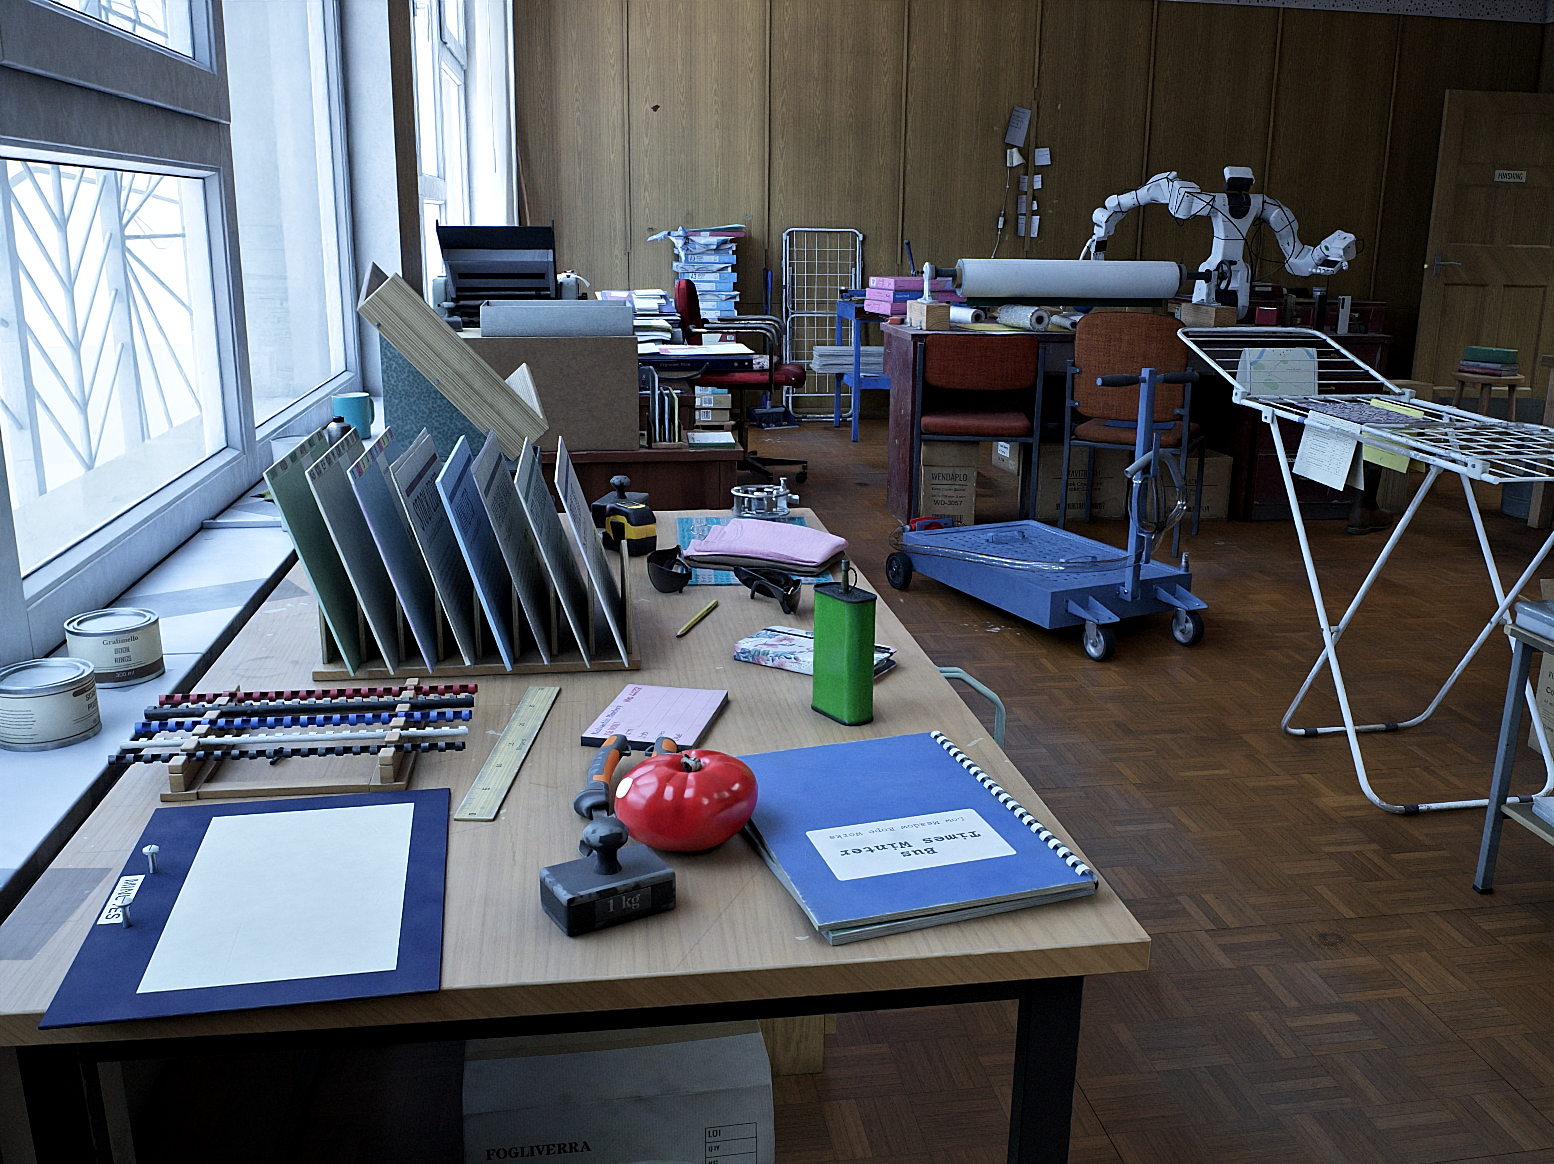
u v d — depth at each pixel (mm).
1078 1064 1947
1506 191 8069
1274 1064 1947
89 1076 863
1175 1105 1855
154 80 1800
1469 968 2204
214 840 1018
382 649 1360
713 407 7738
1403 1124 1813
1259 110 8216
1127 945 900
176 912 910
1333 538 5306
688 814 979
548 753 1205
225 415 2306
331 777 1146
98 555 1626
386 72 3402
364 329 3562
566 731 1257
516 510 1569
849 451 7170
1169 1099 1868
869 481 6345
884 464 6797
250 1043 867
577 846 1026
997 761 1200
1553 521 5685
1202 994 2128
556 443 2948
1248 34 8081
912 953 881
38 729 1185
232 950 864
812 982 871
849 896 926
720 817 985
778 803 1073
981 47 7872
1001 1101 1862
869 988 879
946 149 8000
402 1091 1864
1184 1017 2065
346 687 1366
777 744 1233
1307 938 2299
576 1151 1493
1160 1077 1917
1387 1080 1909
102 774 1150
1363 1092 1882
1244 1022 2052
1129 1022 2052
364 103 3413
